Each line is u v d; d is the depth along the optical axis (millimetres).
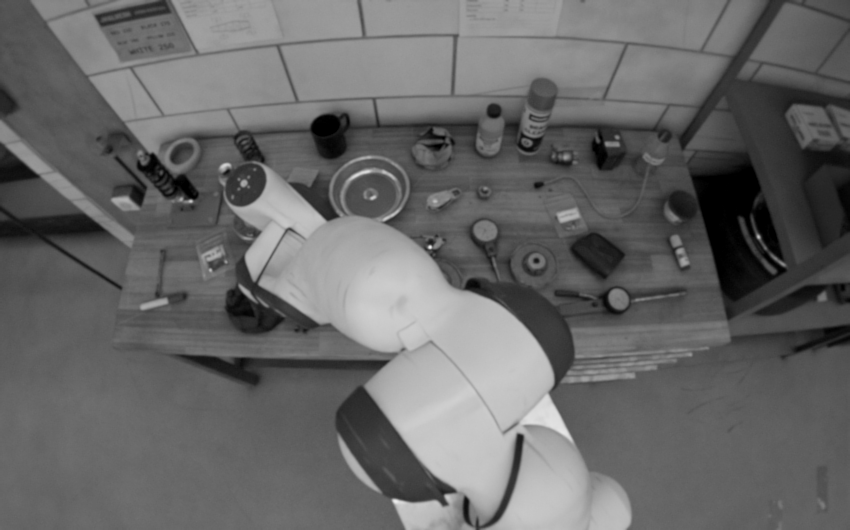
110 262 2098
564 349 353
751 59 906
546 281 992
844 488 1470
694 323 963
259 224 674
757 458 1593
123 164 1244
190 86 1049
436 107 1157
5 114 987
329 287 378
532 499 308
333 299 373
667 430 1684
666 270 1017
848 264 747
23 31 798
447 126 1202
